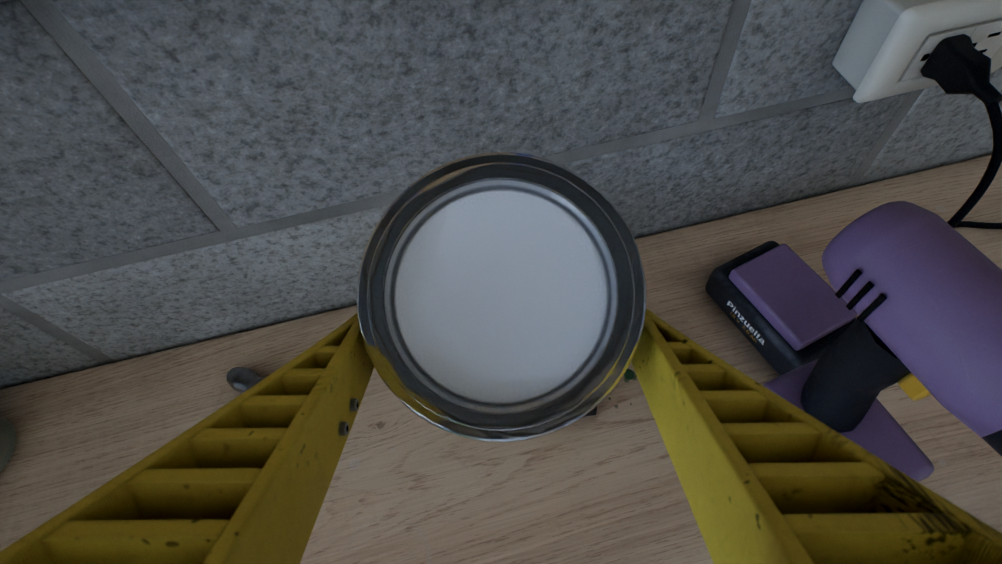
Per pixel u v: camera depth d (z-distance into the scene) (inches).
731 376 4.52
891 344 10.34
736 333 19.07
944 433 16.65
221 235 16.86
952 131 20.72
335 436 4.60
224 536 2.93
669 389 4.67
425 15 12.36
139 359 20.79
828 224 21.16
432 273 5.38
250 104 13.26
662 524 16.03
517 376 5.24
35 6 10.57
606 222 5.11
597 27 13.60
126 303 18.48
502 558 15.94
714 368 4.62
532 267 5.31
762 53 15.47
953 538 2.94
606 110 15.99
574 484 16.87
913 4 13.56
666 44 14.50
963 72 13.54
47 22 10.85
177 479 3.38
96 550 2.98
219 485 3.37
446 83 13.98
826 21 15.02
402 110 14.38
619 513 16.30
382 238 5.28
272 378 4.55
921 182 21.82
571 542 16.00
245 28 11.73
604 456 17.23
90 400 20.04
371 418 18.64
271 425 4.27
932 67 14.30
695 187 20.07
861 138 19.81
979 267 9.43
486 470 17.34
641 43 14.30
